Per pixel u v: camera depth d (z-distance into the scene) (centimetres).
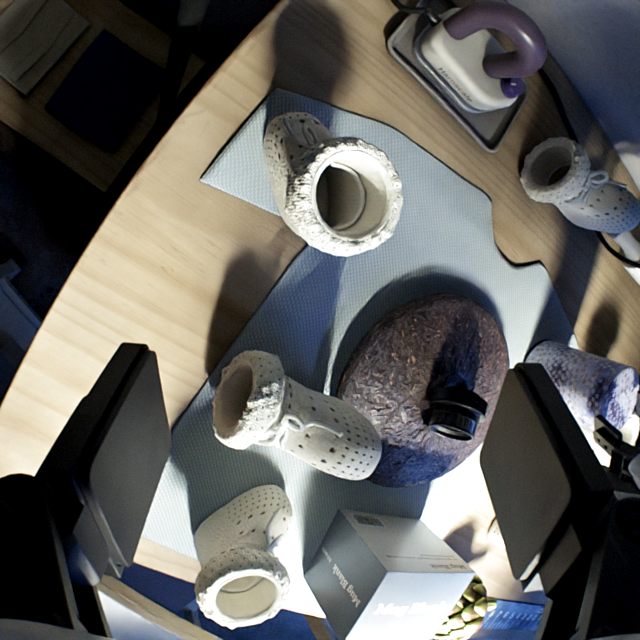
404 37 37.5
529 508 7.8
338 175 34.8
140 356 9.1
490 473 10.0
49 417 32.9
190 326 36.1
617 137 49.4
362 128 38.0
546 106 45.5
